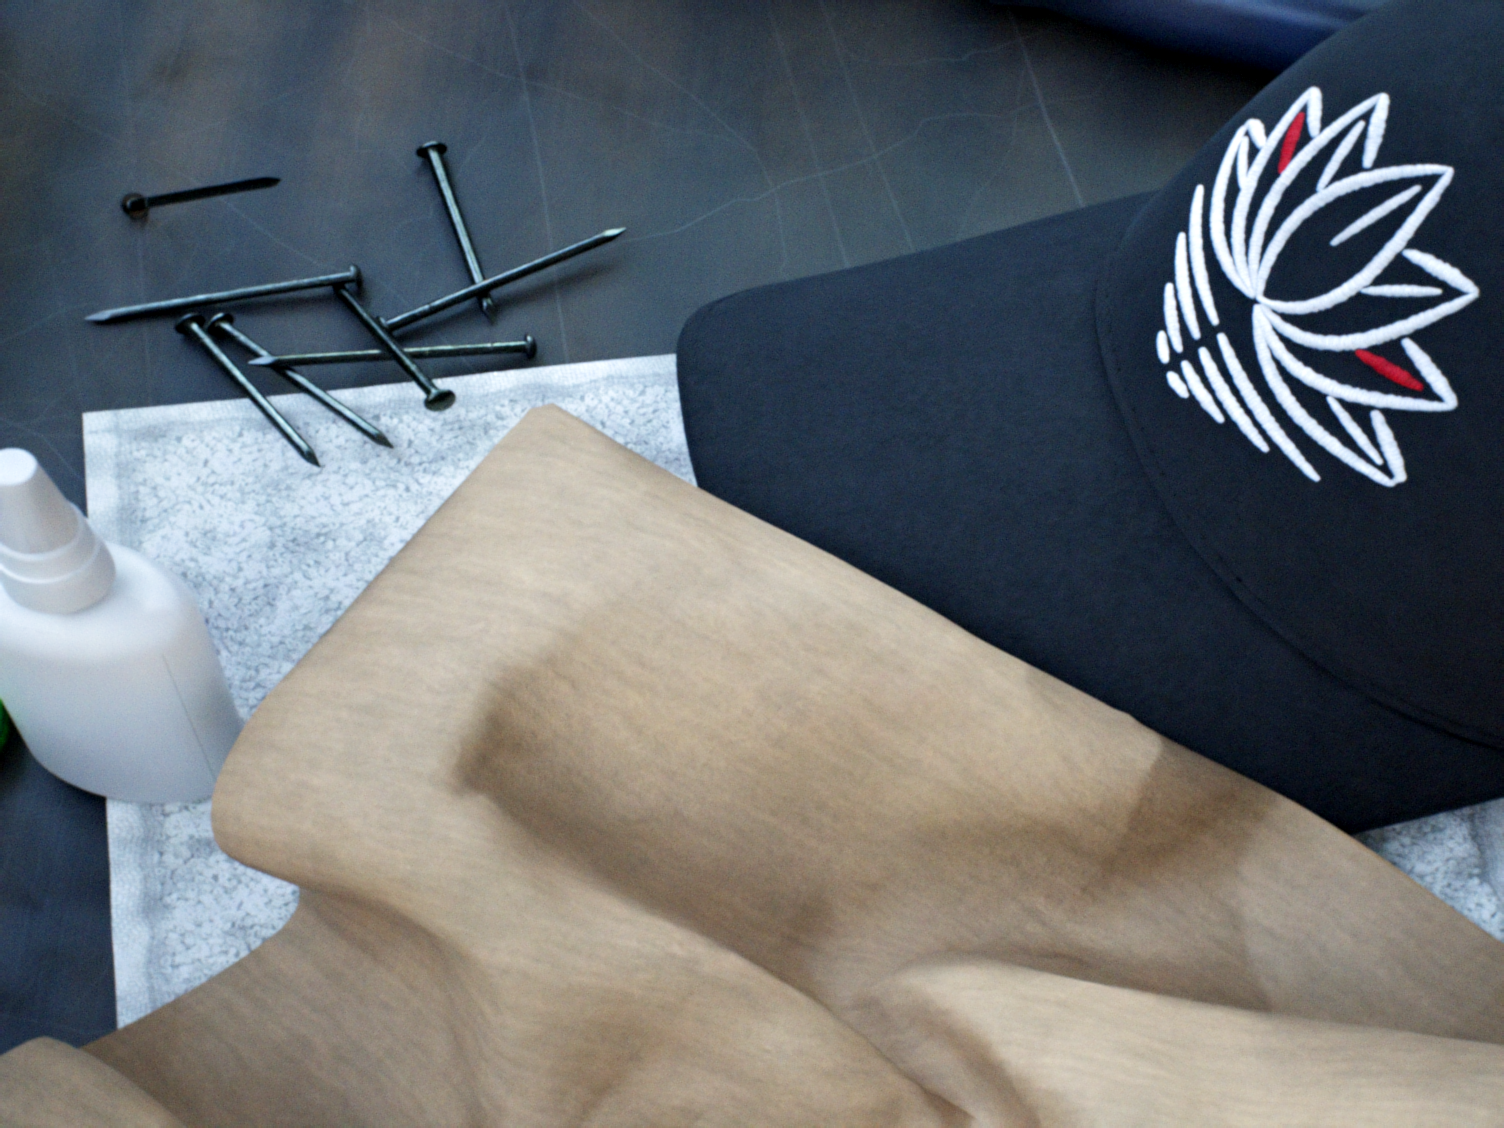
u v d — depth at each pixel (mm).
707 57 667
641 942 502
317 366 623
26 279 634
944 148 654
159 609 501
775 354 579
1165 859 546
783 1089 508
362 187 647
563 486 542
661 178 649
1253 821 544
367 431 604
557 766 523
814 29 671
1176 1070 486
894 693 529
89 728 530
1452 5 522
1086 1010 503
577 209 644
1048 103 661
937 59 667
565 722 521
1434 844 564
